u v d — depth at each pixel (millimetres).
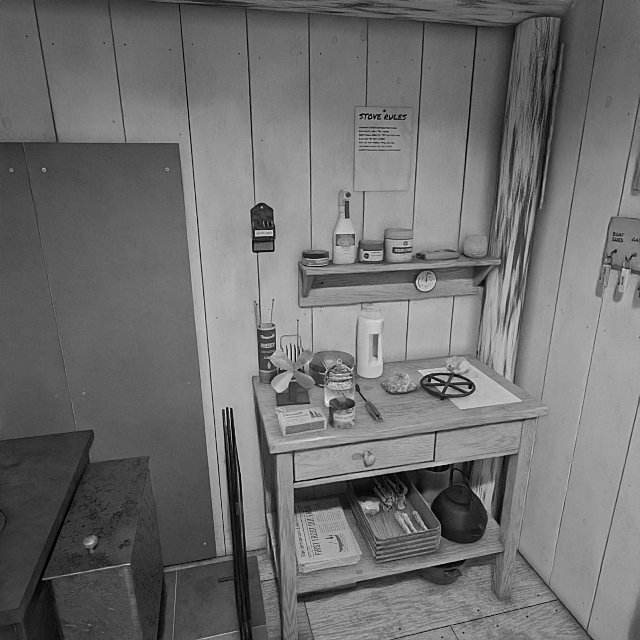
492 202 1649
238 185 1435
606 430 1378
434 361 1741
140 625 908
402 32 1414
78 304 1402
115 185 1329
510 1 1339
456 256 1568
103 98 1286
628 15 1205
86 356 1452
